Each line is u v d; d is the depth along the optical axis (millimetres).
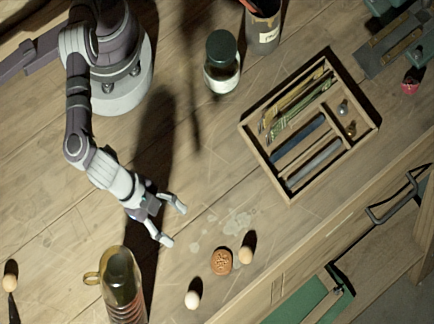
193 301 1568
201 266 1622
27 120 1762
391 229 2446
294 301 2332
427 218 2312
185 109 1759
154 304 1596
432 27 1762
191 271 1619
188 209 1670
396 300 2541
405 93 1756
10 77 1653
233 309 1605
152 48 1821
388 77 1772
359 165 1694
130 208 1420
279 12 1732
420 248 2420
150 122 1749
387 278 2388
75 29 1411
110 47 1653
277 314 2319
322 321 2311
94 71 1686
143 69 1743
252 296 1628
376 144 1711
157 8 1862
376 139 1716
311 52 1803
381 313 2526
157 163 1712
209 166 1706
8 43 1760
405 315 2521
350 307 2359
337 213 1656
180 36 1830
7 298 1611
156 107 1763
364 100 1752
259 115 1741
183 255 1632
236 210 1665
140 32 1779
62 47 1409
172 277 1615
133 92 1728
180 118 1751
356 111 1737
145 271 1622
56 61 1817
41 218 1673
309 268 1782
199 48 1816
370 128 1720
